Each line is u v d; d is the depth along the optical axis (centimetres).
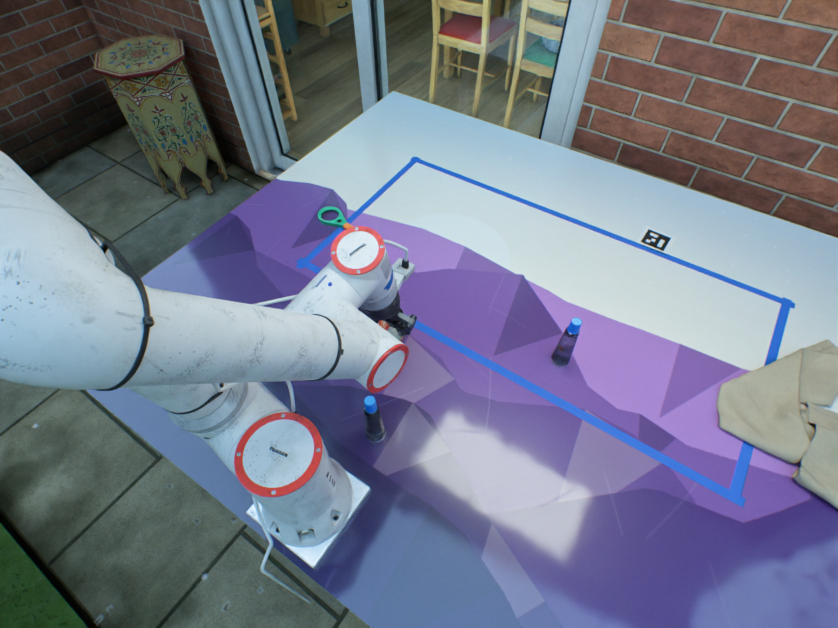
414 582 73.6
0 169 35.0
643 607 71.1
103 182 282.4
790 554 75.1
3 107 263.3
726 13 109.7
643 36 122.3
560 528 78.0
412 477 83.4
